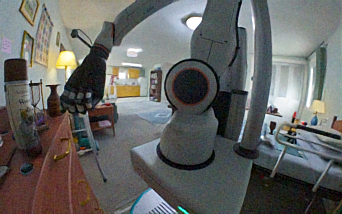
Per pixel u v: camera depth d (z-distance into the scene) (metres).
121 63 5.727
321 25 0.452
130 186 0.886
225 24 0.175
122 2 1.031
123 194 0.777
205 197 0.143
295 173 0.445
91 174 0.905
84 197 0.310
